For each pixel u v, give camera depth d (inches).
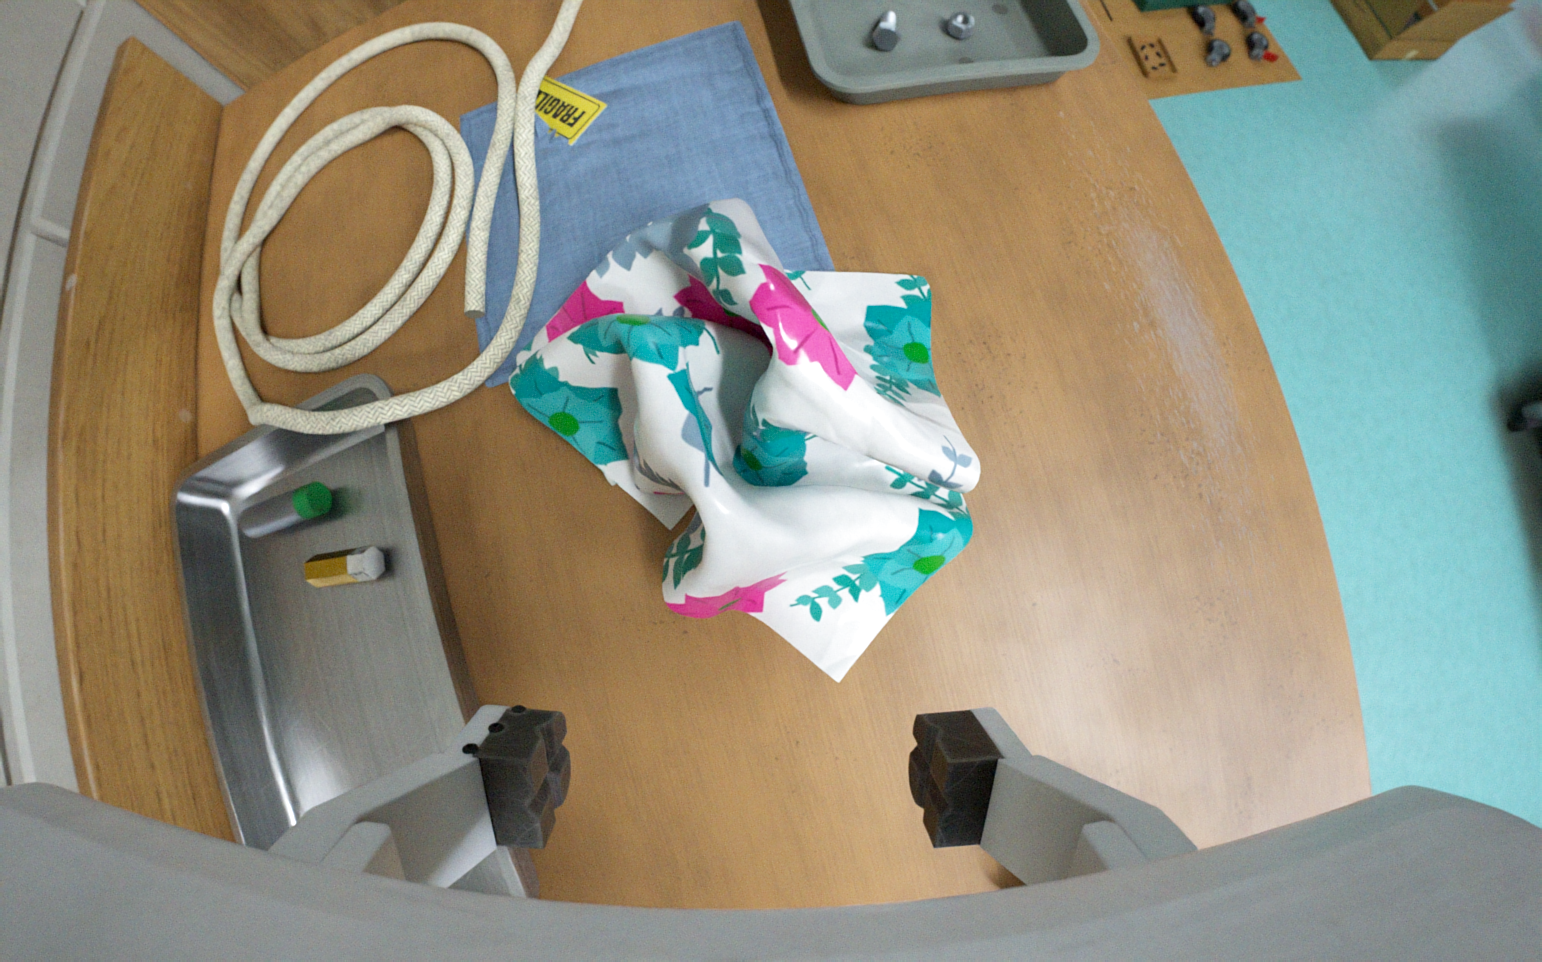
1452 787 36.21
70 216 8.65
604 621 9.97
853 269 10.43
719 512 6.87
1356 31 46.40
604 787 9.59
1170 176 10.20
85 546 7.95
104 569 8.27
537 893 9.01
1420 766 37.06
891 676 9.47
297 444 10.32
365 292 11.32
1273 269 44.51
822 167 10.77
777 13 11.41
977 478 7.48
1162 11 48.86
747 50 11.27
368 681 10.10
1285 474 9.26
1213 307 9.79
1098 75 10.63
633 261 8.48
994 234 10.32
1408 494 40.62
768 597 9.53
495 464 10.51
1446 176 43.93
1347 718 8.51
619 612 9.97
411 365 10.96
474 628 10.14
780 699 9.57
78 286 8.40
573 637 9.98
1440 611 38.81
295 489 10.04
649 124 11.18
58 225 8.34
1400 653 38.86
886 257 10.41
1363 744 8.39
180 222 11.37
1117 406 9.72
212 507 10.47
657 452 7.11
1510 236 42.28
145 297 10.19
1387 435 41.53
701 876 9.24
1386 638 39.23
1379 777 37.53
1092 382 9.81
